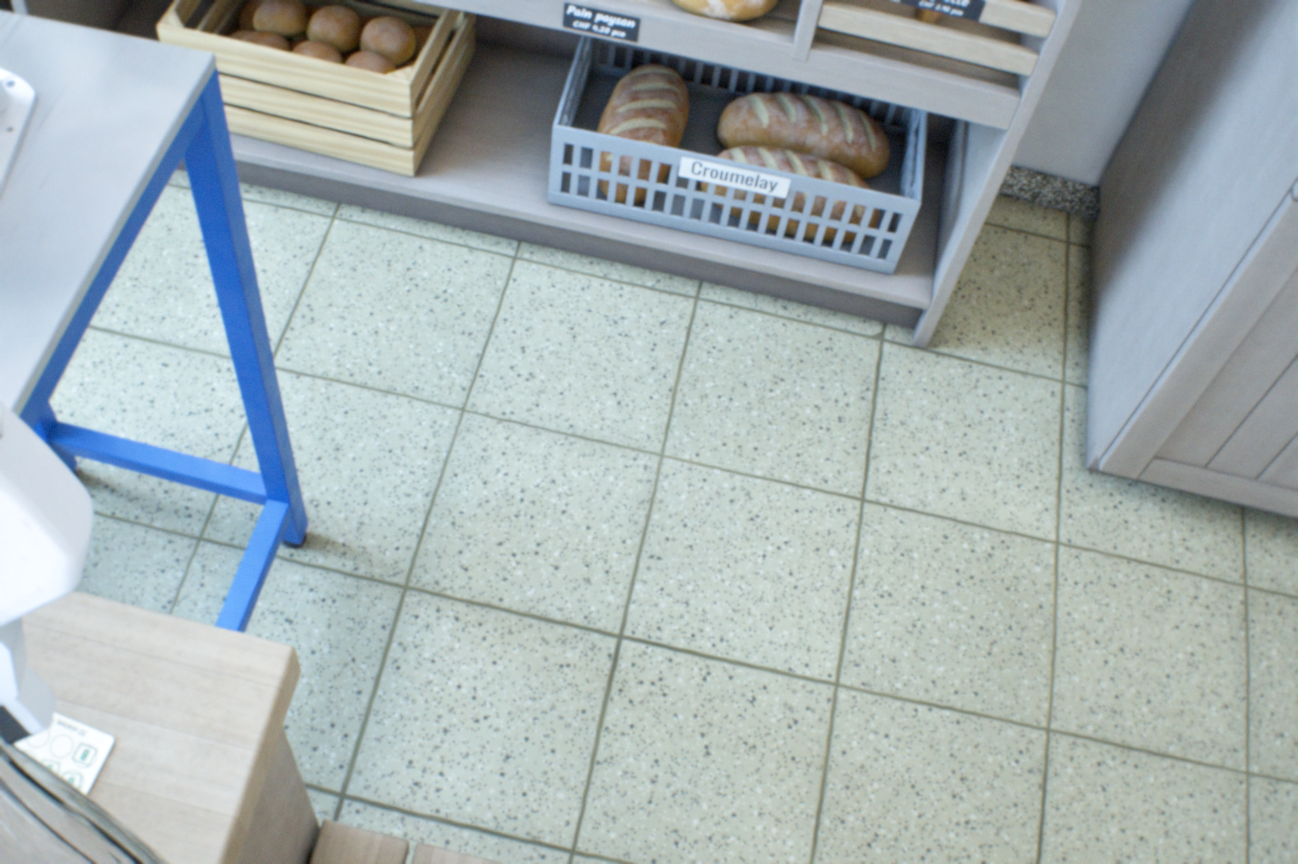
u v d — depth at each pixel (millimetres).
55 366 1020
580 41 2074
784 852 1745
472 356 2092
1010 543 2019
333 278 2142
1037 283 2287
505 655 1847
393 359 2075
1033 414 2145
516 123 2203
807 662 1887
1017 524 2037
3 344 990
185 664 837
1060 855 1777
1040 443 2118
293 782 997
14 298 1012
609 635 1878
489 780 1755
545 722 1804
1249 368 1730
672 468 2026
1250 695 1927
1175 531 2060
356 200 2208
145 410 1984
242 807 799
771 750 1816
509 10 1776
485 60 2271
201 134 1208
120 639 840
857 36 1796
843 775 1807
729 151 2106
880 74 1745
